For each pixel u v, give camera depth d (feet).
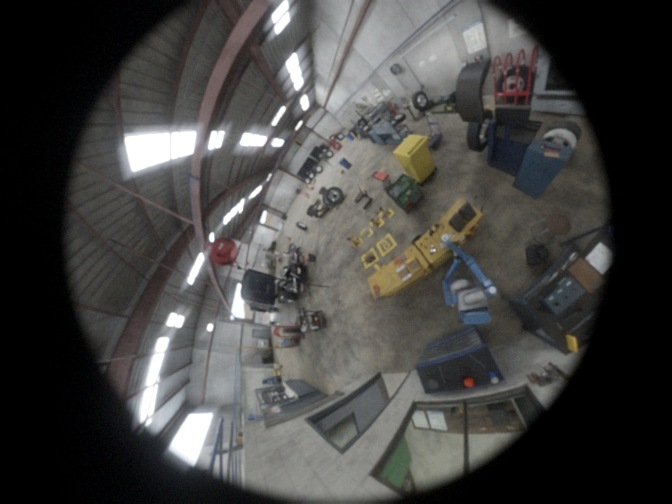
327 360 9.051
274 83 9.833
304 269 21.876
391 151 14.597
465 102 2.098
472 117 2.457
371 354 6.492
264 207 75.425
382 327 7.300
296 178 66.474
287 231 52.775
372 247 11.890
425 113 9.980
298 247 30.745
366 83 14.156
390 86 11.739
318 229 24.364
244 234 67.052
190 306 12.270
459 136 6.039
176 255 7.754
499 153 2.519
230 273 32.483
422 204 8.769
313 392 6.437
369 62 8.269
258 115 16.412
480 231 4.283
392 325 6.802
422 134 10.294
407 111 14.141
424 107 9.511
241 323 23.790
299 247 28.575
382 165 15.271
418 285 6.837
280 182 66.938
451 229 4.220
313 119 45.642
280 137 38.225
